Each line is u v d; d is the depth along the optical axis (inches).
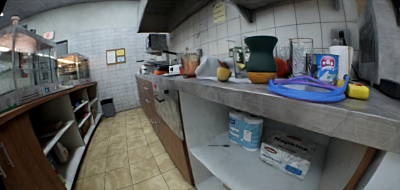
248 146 24.59
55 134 22.85
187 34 61.69
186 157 27.74
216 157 23.88
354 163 4.44
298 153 15.76
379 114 2.35
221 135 32.27
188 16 57.27
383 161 2.03
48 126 23.77
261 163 20.77
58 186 12.09
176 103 24.27
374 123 2.44
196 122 27.16
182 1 58.51
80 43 69.16
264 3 25.58
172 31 77.69
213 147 27.33
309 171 15.87
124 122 82.84
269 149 19.27
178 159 33.61
